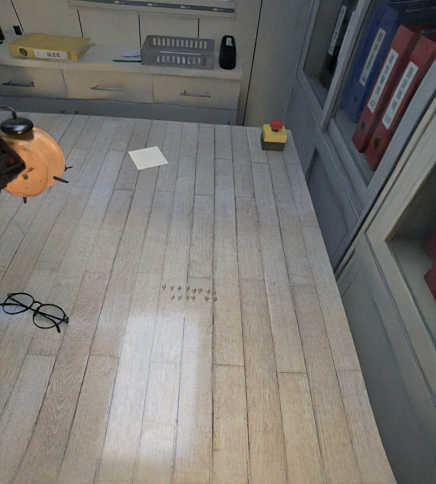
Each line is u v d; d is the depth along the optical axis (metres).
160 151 1.004
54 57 1.496
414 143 0.577
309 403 0.537
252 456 0.480
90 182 0.882
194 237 0.771
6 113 1.104
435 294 0.632
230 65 1.553
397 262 0.631
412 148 0.584
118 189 0.871
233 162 0.992
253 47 1.719
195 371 0.561
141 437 0.488
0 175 0.410
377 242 0.694
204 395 0.535
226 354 0.585
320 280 0.710
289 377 0.564
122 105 1.686
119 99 1.663
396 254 0.710
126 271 0.692
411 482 0.562
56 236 0.745
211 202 0.861
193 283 0.682
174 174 0.932
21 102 1.674
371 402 0.673
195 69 1.543
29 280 0.661
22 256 0.701
